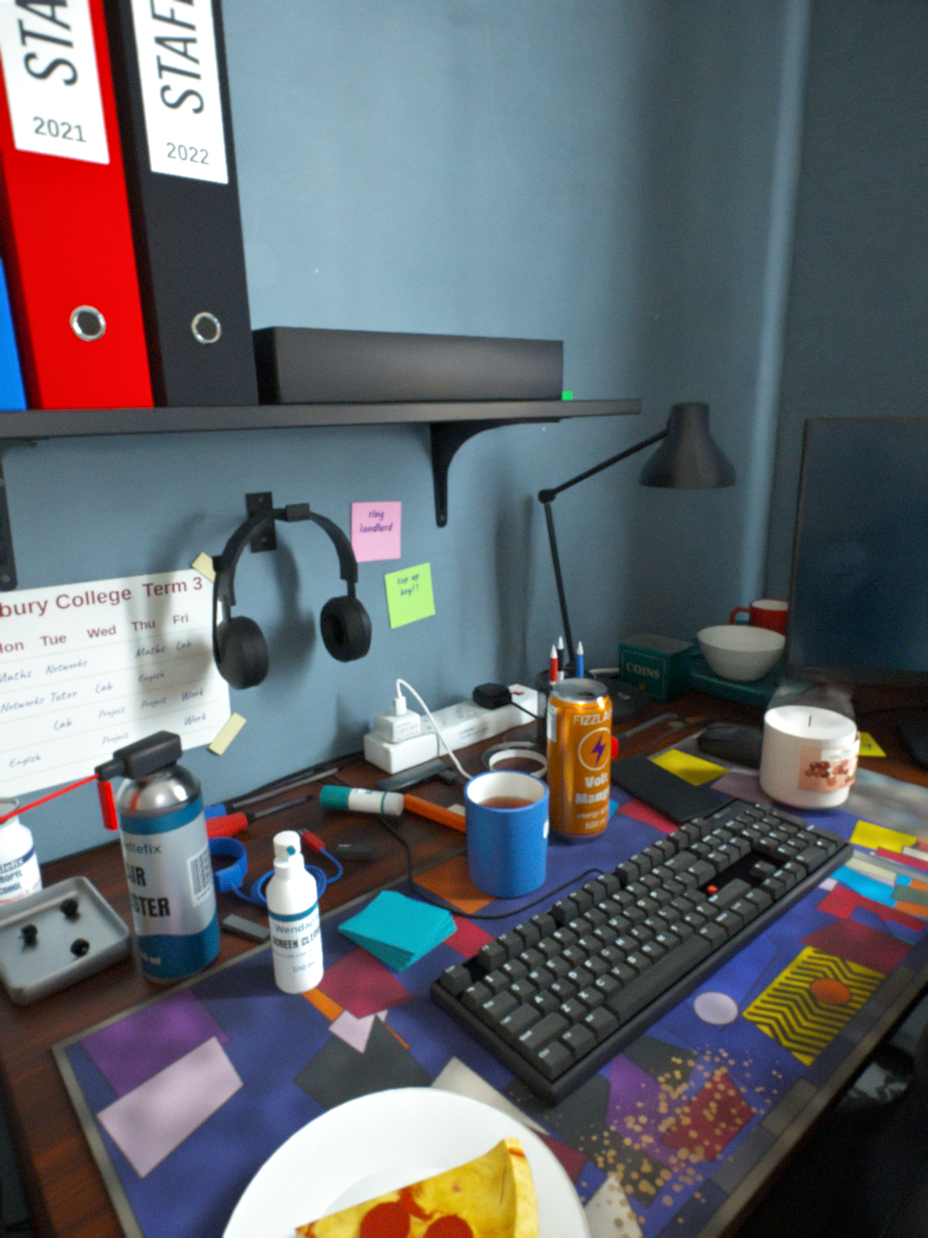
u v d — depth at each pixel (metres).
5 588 0.742
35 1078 0.547
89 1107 0.519
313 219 0.872
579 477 1.117
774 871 0.723
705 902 0.685
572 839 0.812
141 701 0.851
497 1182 0.435
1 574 0.738
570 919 0.666
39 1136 0.503
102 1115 0.513
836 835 0.773
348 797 0.885
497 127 1.009
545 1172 0.450
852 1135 0.788
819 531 0.979
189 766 0.903
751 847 0.777
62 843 0.826
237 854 0.810
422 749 1.011
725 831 0.780
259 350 0.620
